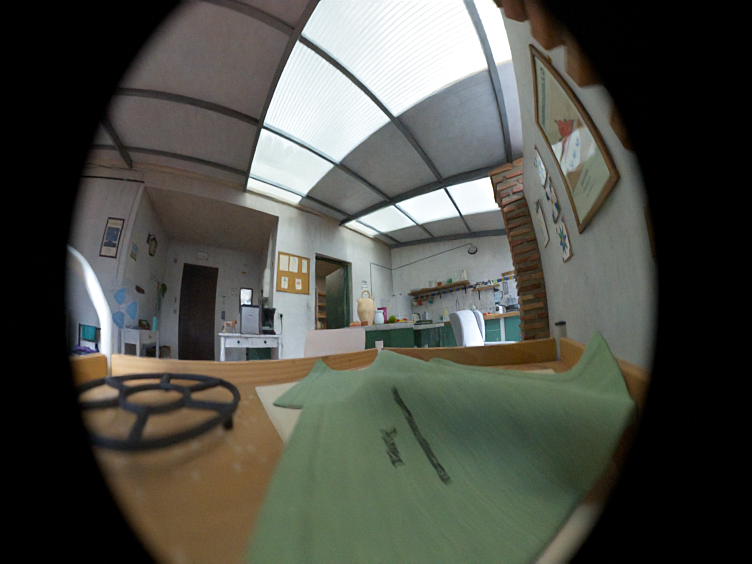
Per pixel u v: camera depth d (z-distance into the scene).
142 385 0.075
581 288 0.347
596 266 0.228
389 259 4.654
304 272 2.859
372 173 2.001
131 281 1.052
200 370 0.181
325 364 0.336
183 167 1.400
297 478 0.069
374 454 0.092
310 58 0.725
